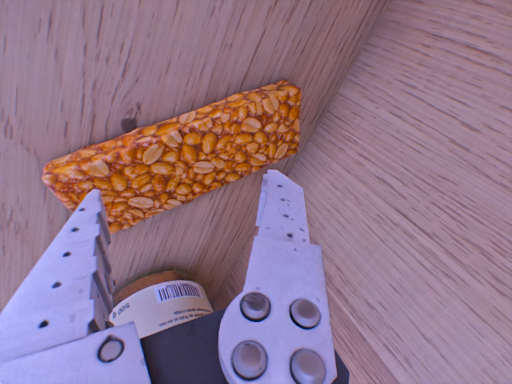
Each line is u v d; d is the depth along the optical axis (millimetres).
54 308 58
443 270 116
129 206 127
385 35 143
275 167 180
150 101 116
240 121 127
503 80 104
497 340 100
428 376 117
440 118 121
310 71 146
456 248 113
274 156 152
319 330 51
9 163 104
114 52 99
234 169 144
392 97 138
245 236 214
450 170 116
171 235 173
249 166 148
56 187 105
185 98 122
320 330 51
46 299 60
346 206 155
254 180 178
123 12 93
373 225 142
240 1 108
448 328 113
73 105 103
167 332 54
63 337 53
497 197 104
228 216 189
